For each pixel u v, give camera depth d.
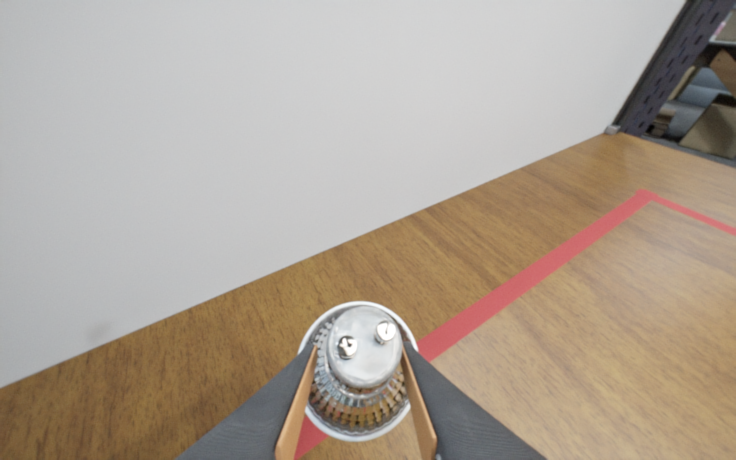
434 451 0.063
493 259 0.505
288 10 0.275
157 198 0.311
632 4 0.590
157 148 0.284
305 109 0.343
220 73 0.276
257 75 0.294
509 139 0.642
